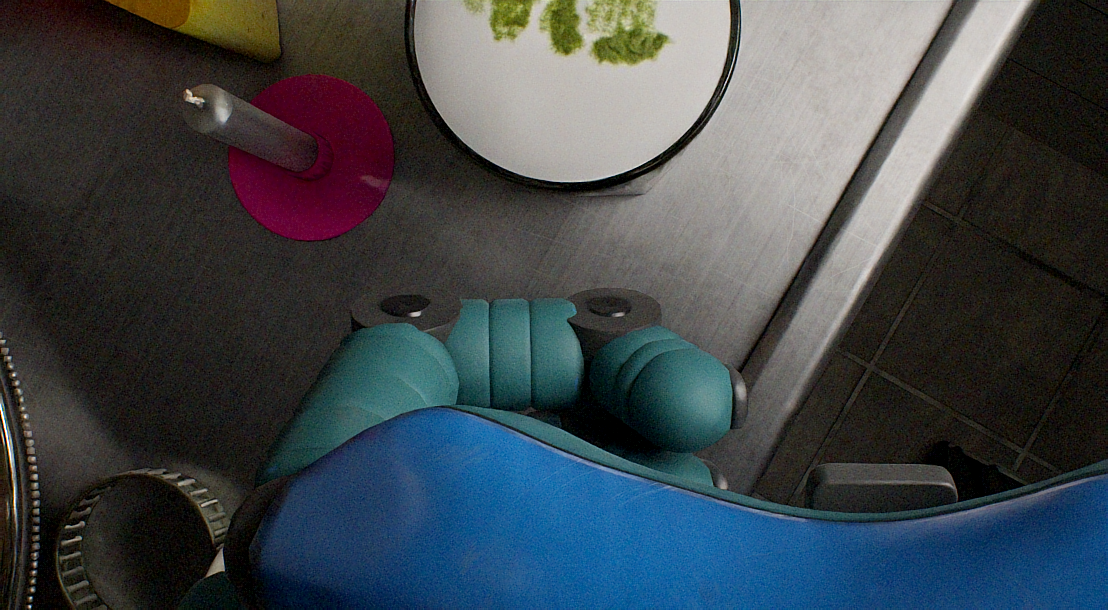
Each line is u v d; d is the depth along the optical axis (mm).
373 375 190
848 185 472
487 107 339
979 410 1322
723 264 476
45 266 501
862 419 1333
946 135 458
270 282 492
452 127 345
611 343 205
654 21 335
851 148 472
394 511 149
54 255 500
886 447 1330
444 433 152
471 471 147
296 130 455
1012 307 1321
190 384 494
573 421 215
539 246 482
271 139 427
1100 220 1315
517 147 340
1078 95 1126
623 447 208
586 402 211
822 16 474
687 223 477
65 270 500
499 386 207
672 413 195
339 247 490
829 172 473
